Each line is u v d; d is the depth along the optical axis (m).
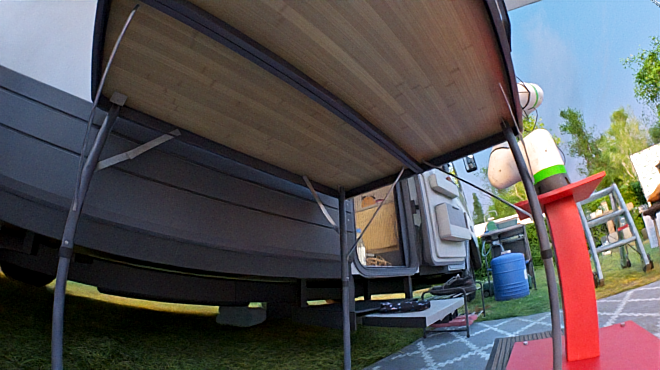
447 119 0.487
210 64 0.343
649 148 2.266
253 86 0.398
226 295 1.043
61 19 0.308
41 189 0.255
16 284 0.762
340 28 0.301
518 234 2.692
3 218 0.187
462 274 2.201
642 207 2.482
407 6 0.264
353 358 0.886
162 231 0.432
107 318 0.974
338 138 0.557
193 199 0.503
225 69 0.357
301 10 0.273
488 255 5.304
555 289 0.300
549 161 0.565
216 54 0.327
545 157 0.576
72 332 0.554
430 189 1.474
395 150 0.554
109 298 1.645
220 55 0.330
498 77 0.362
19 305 0.521
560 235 0.501
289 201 0.722
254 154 0.612
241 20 0.279
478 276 5.356
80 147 0.333
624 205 1.000
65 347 0.423
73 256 0.386
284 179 0.688
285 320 2.063
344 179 0.765
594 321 0.341
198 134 0.517
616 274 0.998
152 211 0.424
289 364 0.837
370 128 0.476
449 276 2.167
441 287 1.316
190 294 0.919
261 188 0.661
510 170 0.715
